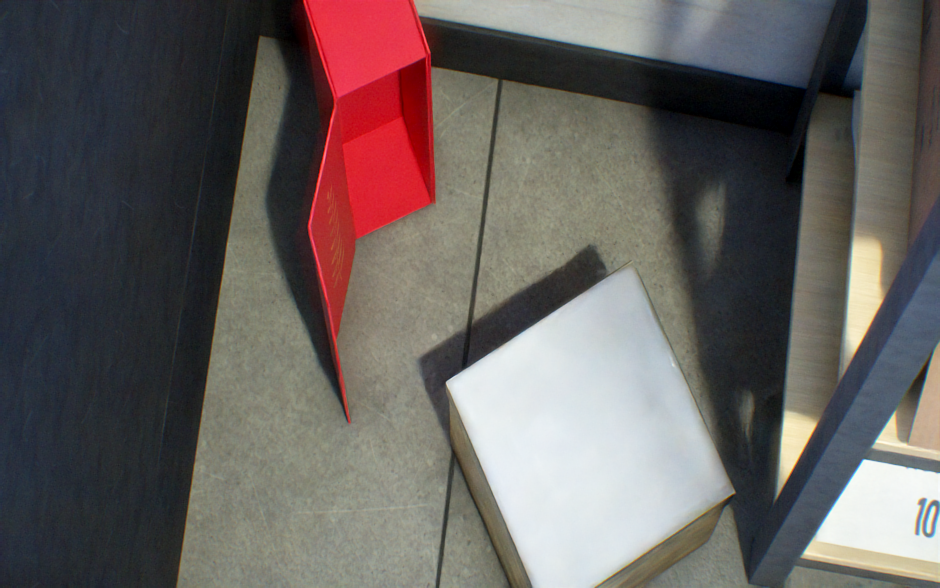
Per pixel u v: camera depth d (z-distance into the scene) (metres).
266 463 2.204
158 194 1.744
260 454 2.206
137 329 1.721
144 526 1.851
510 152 2.279
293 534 2.187
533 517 1.989
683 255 2.254
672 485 1.996
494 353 2.023
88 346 1.542
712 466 1.999
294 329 2.235
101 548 1.670
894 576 2.059
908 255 1.398
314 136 2.283
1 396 1.303
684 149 2.281
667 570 2.180
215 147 1.999
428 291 2.245
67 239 1.436
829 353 2.086
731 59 2.164
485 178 2.273
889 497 2.009
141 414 1.780
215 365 2.226
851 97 2.189
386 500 2.195
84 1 1.401
